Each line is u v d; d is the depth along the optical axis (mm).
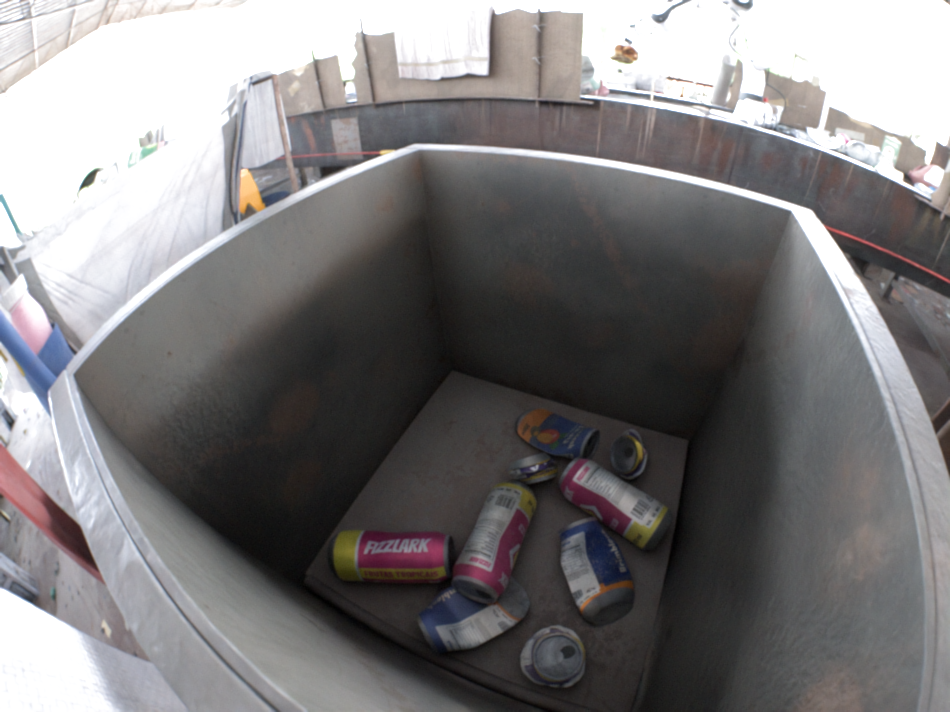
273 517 351
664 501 530
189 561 100
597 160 400
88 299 290
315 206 318
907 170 1522
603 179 393
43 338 145
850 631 104
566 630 377
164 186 383
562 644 356
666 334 500
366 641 275
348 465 477
